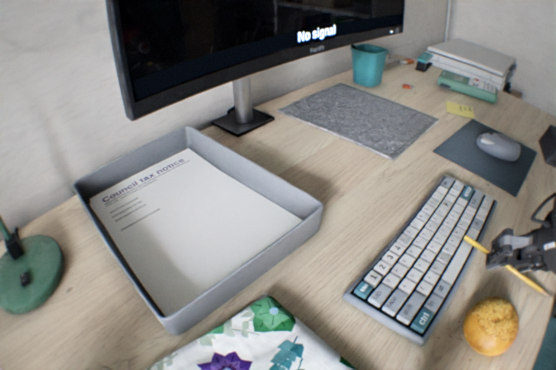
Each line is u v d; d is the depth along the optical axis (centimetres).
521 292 35.0
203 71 33.5
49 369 27.6
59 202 53.2
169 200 50.7
